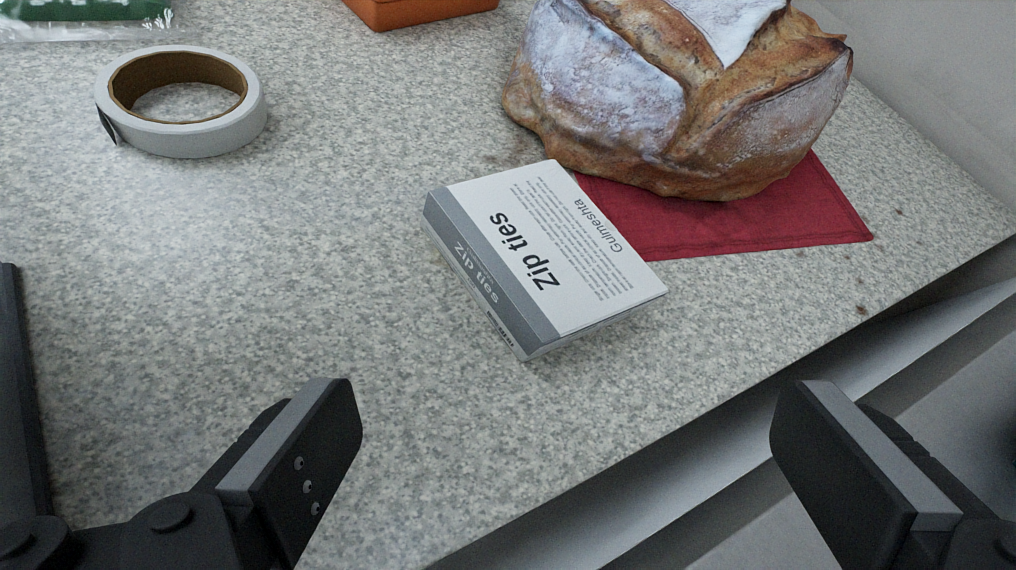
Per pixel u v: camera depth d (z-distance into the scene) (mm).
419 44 287
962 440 185
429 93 270
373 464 178
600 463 194
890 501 65
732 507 174
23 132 212
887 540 66
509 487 184
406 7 278
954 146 343
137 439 167
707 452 266
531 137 269
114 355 178
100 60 238
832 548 79
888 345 313
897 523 64
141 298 189
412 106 263
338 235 219
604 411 205
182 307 191
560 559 205
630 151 237
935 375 211
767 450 220
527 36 257
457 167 250
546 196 213
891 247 287
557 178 219
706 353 228
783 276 259
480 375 202
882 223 295
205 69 235
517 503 182
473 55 292
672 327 230
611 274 201
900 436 81
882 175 317
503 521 178
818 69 226
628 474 303
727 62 219
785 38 227
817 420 84
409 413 189
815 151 314
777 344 238
